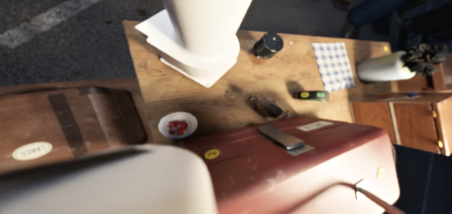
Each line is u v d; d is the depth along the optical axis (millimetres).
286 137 142
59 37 676
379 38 2062
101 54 736
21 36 626
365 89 413
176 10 73
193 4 64
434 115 237
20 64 619
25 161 235
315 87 323
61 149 253
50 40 662
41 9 657
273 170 95
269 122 250
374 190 132
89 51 718
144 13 829
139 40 186
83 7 719
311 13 1462
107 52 747
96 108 277
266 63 270
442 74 452
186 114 166
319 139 140
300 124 208
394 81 498
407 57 296
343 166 115
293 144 122
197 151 144
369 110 330
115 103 324
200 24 80
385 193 140
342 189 113
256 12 1170
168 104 195
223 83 231
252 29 1142
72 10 701
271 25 1228
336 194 109
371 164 133
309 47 324
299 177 95
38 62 642
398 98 307
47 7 666
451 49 3752
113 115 303
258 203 81
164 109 192
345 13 1729
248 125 245
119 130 305
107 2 761
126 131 328
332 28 1597
